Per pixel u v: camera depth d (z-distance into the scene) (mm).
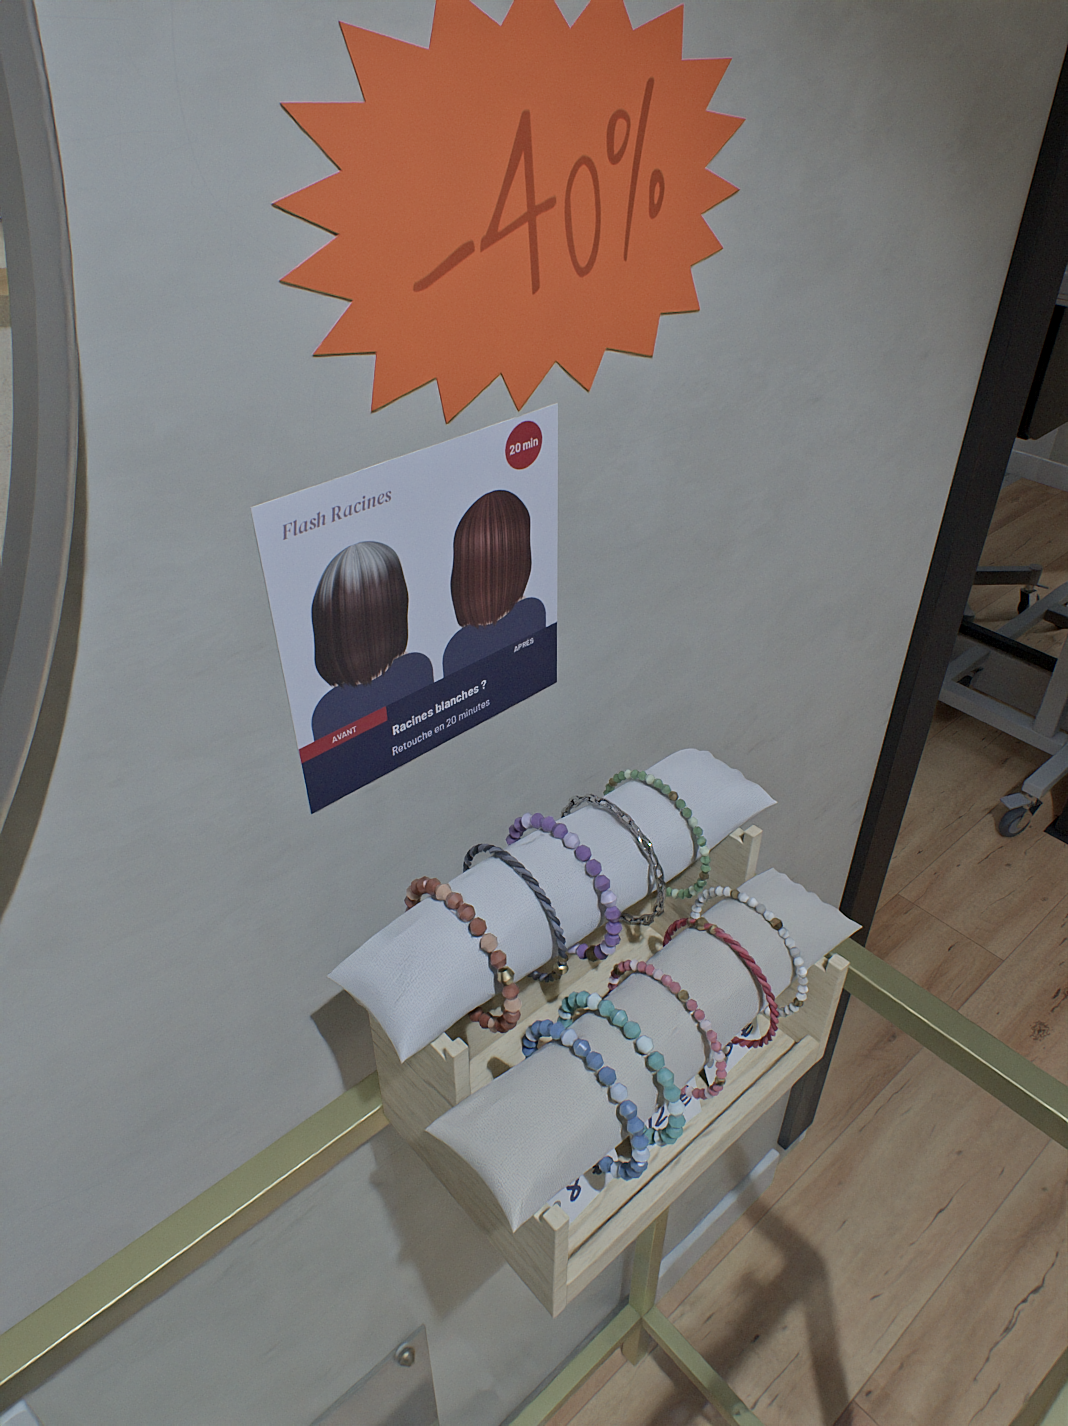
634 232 424
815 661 726
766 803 514
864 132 496
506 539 455
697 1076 530
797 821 840
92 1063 431
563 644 519
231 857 431
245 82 296
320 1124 514
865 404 613
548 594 492
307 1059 532
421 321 373
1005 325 670
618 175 404
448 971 406
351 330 355
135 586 345
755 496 577
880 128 503
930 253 586
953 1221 1267
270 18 293
